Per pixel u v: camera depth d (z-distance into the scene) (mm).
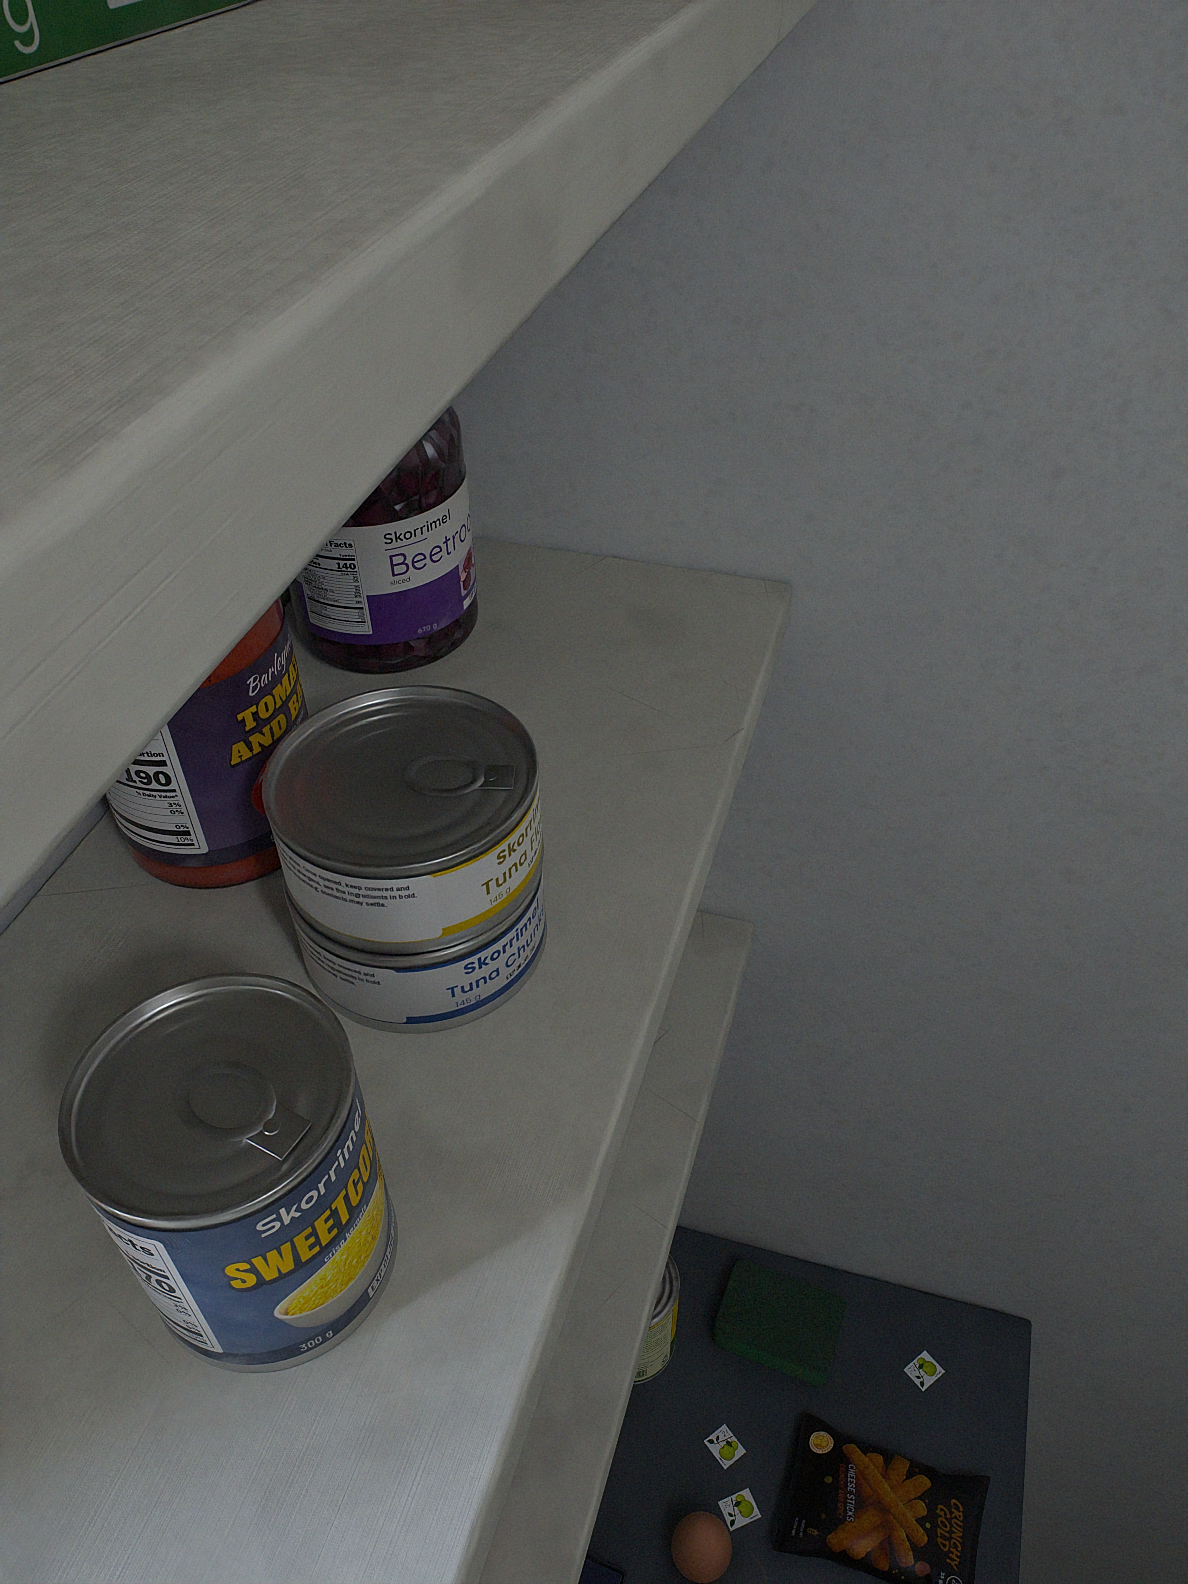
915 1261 962
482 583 582
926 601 566
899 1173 886
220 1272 268
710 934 740
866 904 711
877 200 457
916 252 465
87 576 83
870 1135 865
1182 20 391
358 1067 376
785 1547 823
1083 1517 1200
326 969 377
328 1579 271
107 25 190
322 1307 296
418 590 501
